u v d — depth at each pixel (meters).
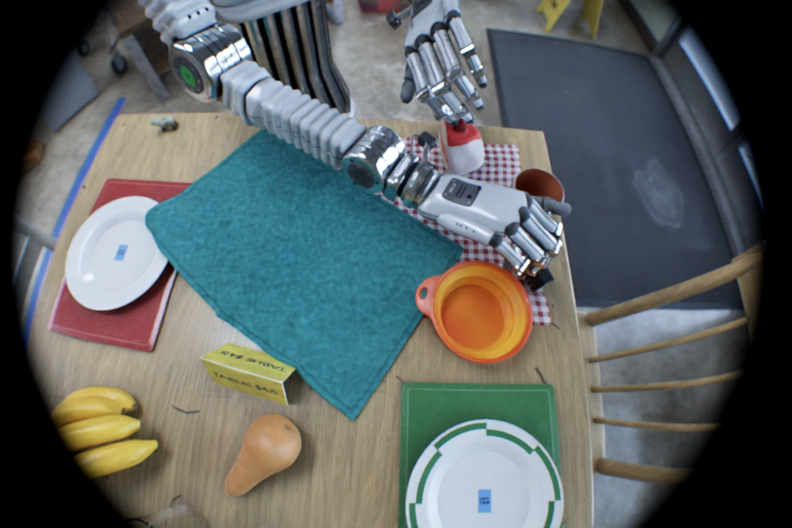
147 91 1.694
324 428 0.418
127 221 0.518
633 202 1.476
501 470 0.392
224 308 0.447
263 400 0.428
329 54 0.702
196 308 0.475
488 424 0.404
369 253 0.515
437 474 0.383
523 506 0.375
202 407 0.421
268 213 0.539
